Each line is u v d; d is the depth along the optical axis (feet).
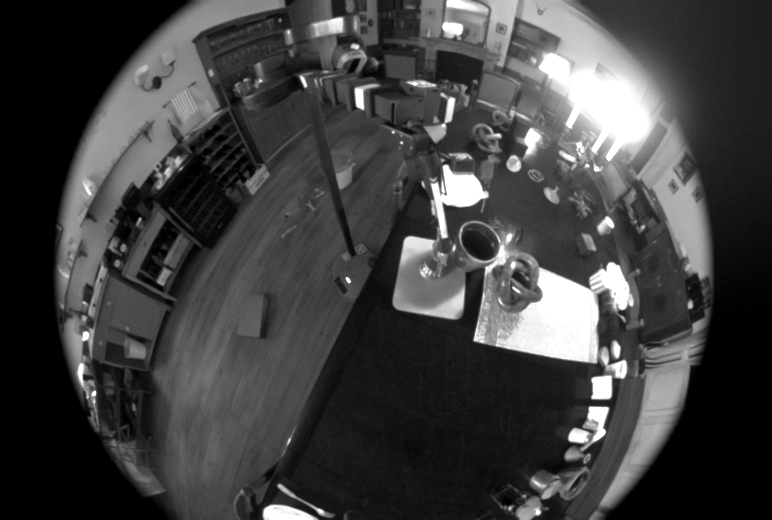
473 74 8.562
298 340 4.216
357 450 1.424
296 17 4.198
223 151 4.934
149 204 2.923
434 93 0.649
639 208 4.857
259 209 5.799
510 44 5.548
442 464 1.330
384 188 5.960
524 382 1.623
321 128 1.780
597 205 2.767
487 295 2.018
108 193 1.453
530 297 1.600
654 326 2.567
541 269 2.130
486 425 1.477
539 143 3.418
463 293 2.042
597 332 1.716
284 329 4.309
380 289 2.077
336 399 1.641
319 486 1.206
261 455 2.948
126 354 2.425
